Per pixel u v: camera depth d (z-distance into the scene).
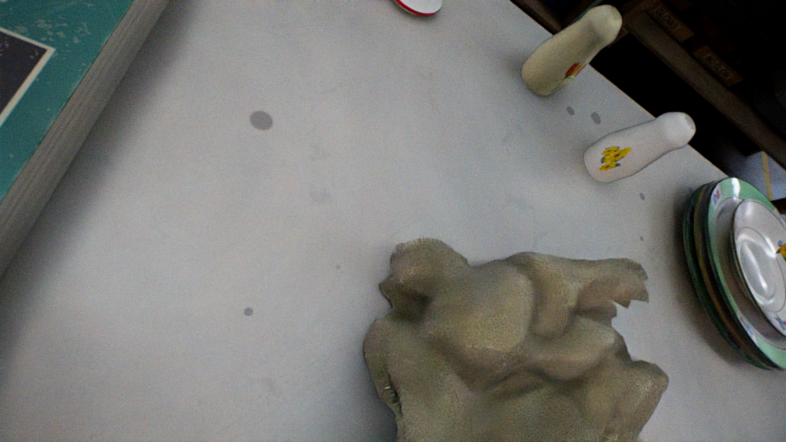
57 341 0.147
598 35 0.268
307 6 0.244
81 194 0.163
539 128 0.317
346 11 0.257
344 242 0.211
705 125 2.198
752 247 0.369
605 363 0.223
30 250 0.150
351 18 0.257
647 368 0.230
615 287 0.245
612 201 0.335
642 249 0.335
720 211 0.356
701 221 0.343
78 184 0.163
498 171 0.281
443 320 0.179
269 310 0.184
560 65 0.295
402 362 0.173
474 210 0.260
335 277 0.203
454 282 0.192
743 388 0.347
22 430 0.136
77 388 0.146
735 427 0.325
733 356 0.354
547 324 0.214
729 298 0.308
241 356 0.173
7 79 0.140
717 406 0.322
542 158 0.308
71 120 0.154
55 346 0.146
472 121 0.283
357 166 0.228
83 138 0.167
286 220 0.200
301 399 0.180
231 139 0.198
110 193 0.168
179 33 0.201
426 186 0.247
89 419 0.145
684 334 0.329
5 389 0.137
